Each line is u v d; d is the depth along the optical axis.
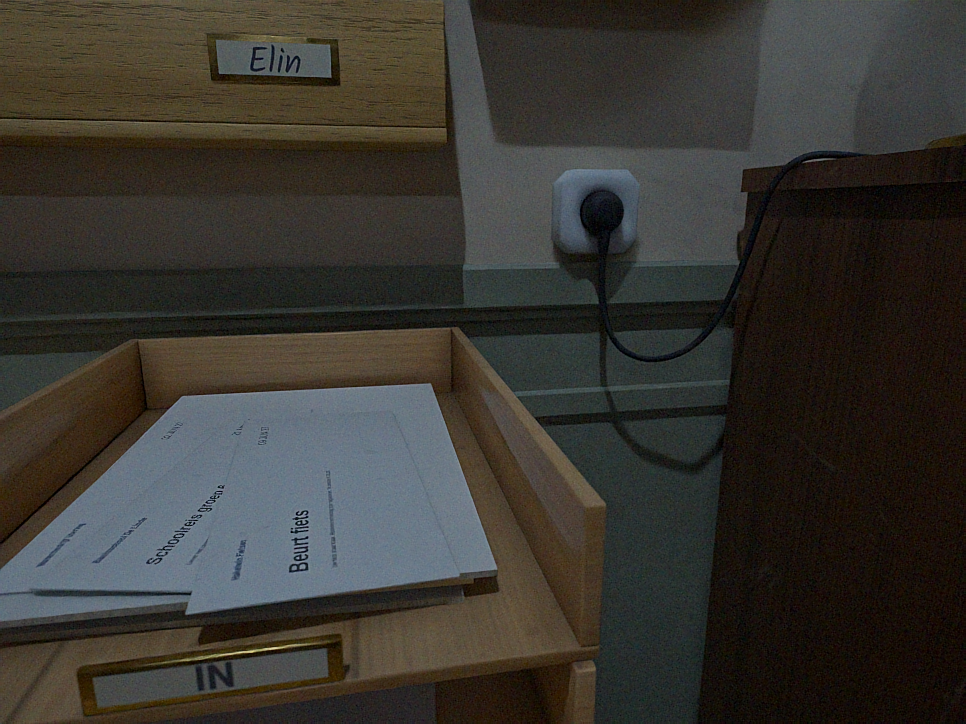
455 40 0.560
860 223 0.475
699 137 0.622
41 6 0.428
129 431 0.439
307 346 0.501
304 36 0.462
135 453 0.363
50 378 0.564
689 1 0.589
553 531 0.247
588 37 0.580
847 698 0.510
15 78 0.435
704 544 0.738
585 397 0.658
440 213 0.593
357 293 0.580
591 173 0.581
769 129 0.633
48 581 0.233
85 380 0.386
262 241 0.570
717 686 0.711
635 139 0.610
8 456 0.300
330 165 0.565
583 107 0.594
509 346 0.636
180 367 0.486
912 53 0.642
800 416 0.551
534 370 0.647
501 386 0.349
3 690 0.202
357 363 0.512
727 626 0.684
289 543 0.261
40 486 0.328
